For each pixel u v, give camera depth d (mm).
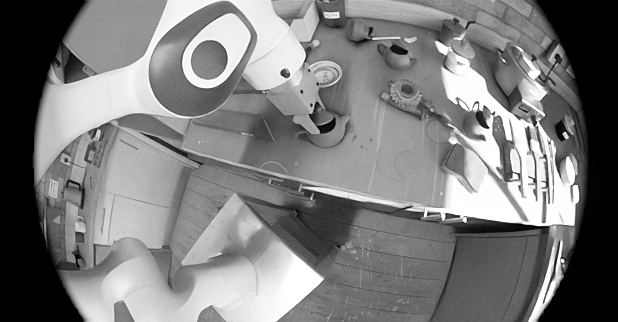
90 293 71
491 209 279
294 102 269
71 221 579
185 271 303
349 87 446
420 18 455
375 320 911
